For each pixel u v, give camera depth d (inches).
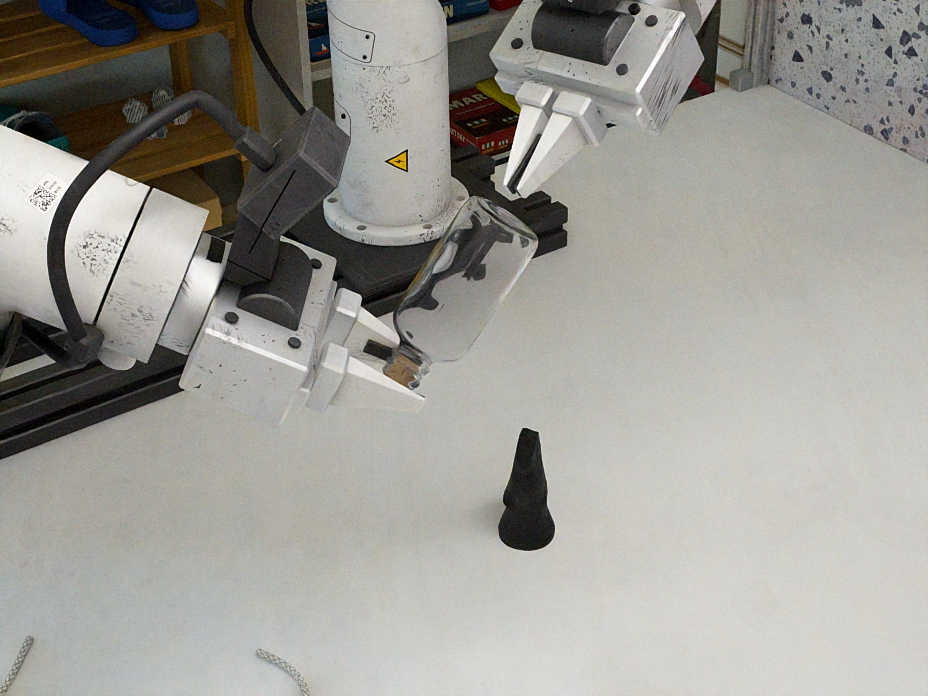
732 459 45.50
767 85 65.89
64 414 46.78
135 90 112.35
